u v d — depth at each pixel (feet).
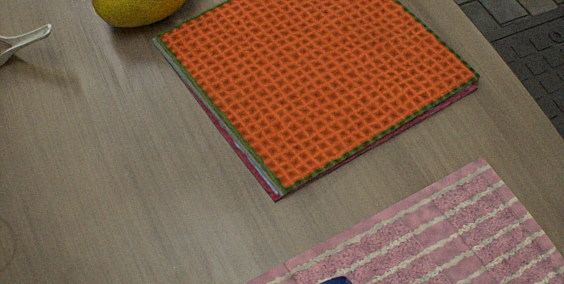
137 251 1.454
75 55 1.731
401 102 1.581
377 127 1.551
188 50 1.682
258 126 1.564
